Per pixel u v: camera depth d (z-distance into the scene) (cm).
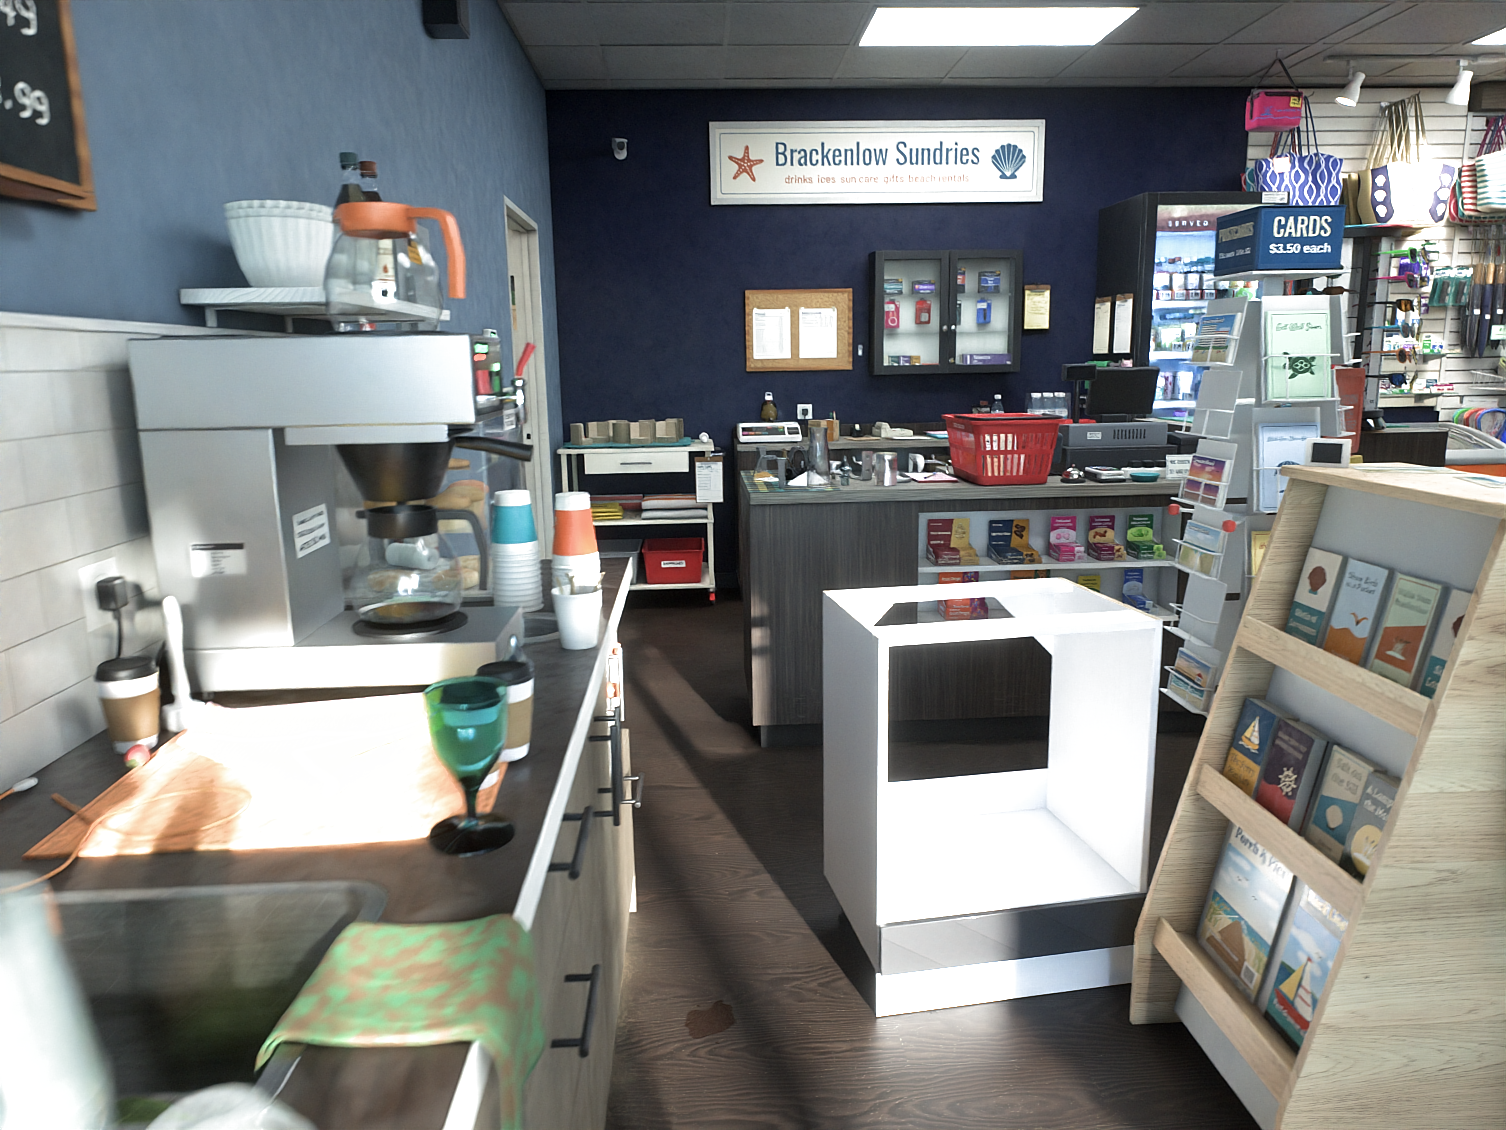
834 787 242.8
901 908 218.1
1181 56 533.8
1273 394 207.8
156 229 152.1
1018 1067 201.2
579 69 538.9
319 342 134.8
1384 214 577.6
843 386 614.4
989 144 591.0
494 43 425.6
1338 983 154.3
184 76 161.8
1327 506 192.9
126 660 125.5
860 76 562.1
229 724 131.9
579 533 190.4
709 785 337.7
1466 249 616.7
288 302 159.2
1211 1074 198.3
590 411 609.4
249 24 186.5
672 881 275.6
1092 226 604.5
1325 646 184.4
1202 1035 201.8
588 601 164.8
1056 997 222.9
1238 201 538.7
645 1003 223.3
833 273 601.8
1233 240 214.8
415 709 137.8
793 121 582.1
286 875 93.9
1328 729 181.5
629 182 586.4
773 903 263.5
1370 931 152.9
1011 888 225.5
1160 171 600.7
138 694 122.8
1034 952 219.0
